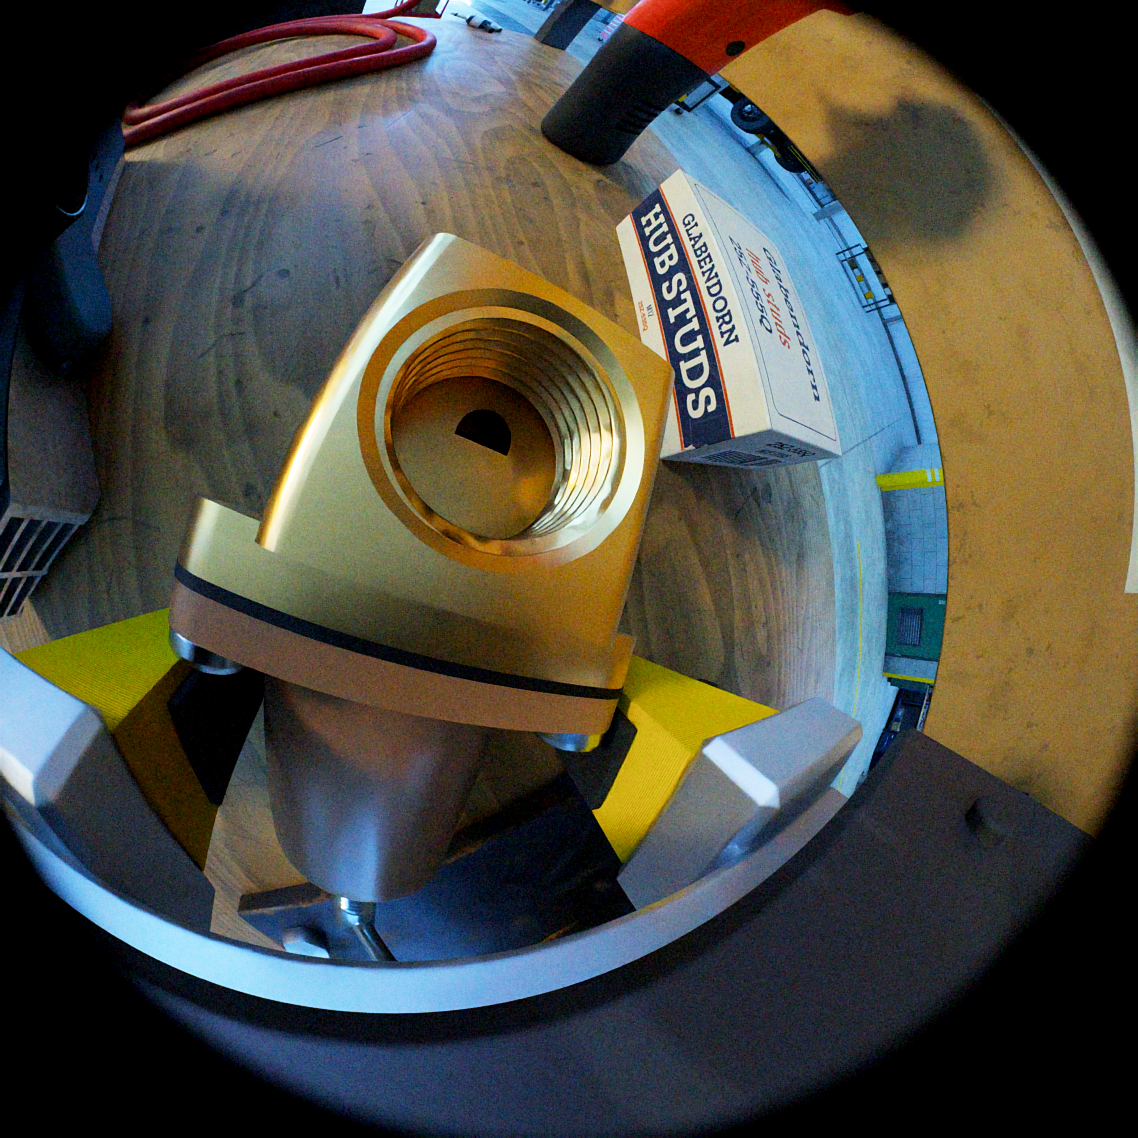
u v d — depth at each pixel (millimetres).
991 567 99
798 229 3398
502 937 82
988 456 89
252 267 60
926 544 3031
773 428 90
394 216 81
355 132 64
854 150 60
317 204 66
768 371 92
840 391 2738
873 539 3106
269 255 62
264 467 70
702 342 105
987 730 93
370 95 59
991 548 98
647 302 123
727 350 96
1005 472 81
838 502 2371
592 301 120
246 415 66
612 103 79
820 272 3414
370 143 69
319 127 54
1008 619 87
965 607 118
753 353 88
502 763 100
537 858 91
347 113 58
